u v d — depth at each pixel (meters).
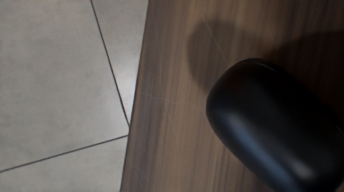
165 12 0.218
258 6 0.206
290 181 0.163
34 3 1.407
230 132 0.168
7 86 1.469
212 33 0.213
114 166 1.399
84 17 1.367
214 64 0.215
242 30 0.210
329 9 0.198
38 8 1.405
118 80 1.361
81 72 1.391
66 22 1.385
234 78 0.170
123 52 1.346
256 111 0.163
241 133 0.165
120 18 1.336
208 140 0.220
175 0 0.216
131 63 1.343
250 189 0.218
